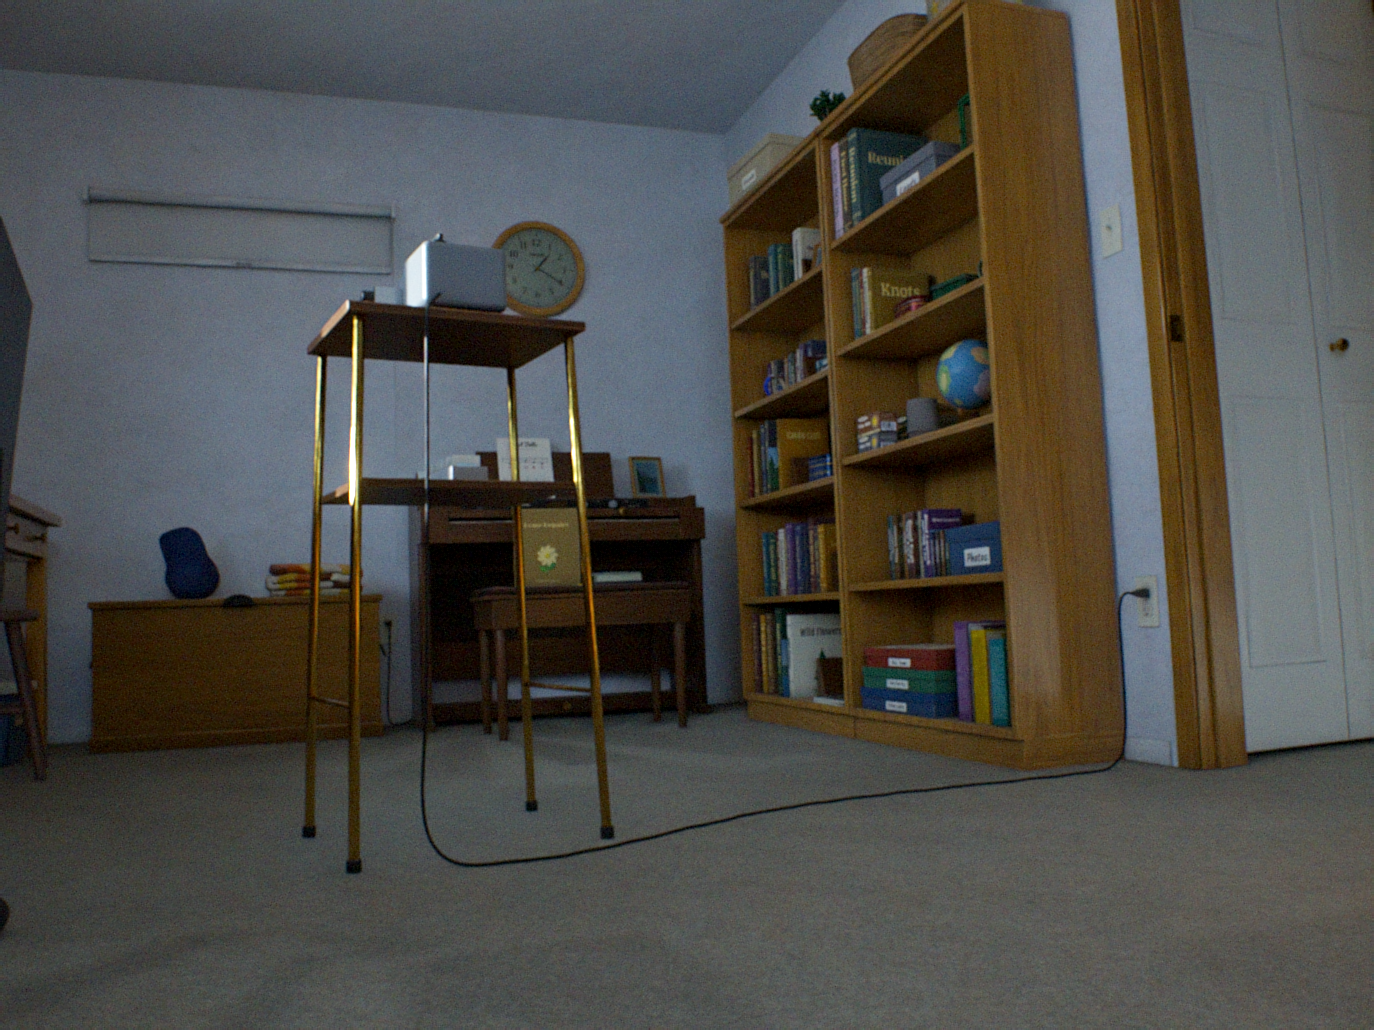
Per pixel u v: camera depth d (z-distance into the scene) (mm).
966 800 2159
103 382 4039
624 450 4661
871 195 3216
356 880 1677
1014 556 2529
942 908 1400
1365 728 2616
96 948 1336
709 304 4848
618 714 4357
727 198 4925
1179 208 2481
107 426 4030
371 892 1599
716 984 1150
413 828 2093
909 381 3388
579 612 3658
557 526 3843
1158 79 2515
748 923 1374
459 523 3982
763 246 4178
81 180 4076
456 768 2931
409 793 2526
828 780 2489
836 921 1365
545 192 4657
